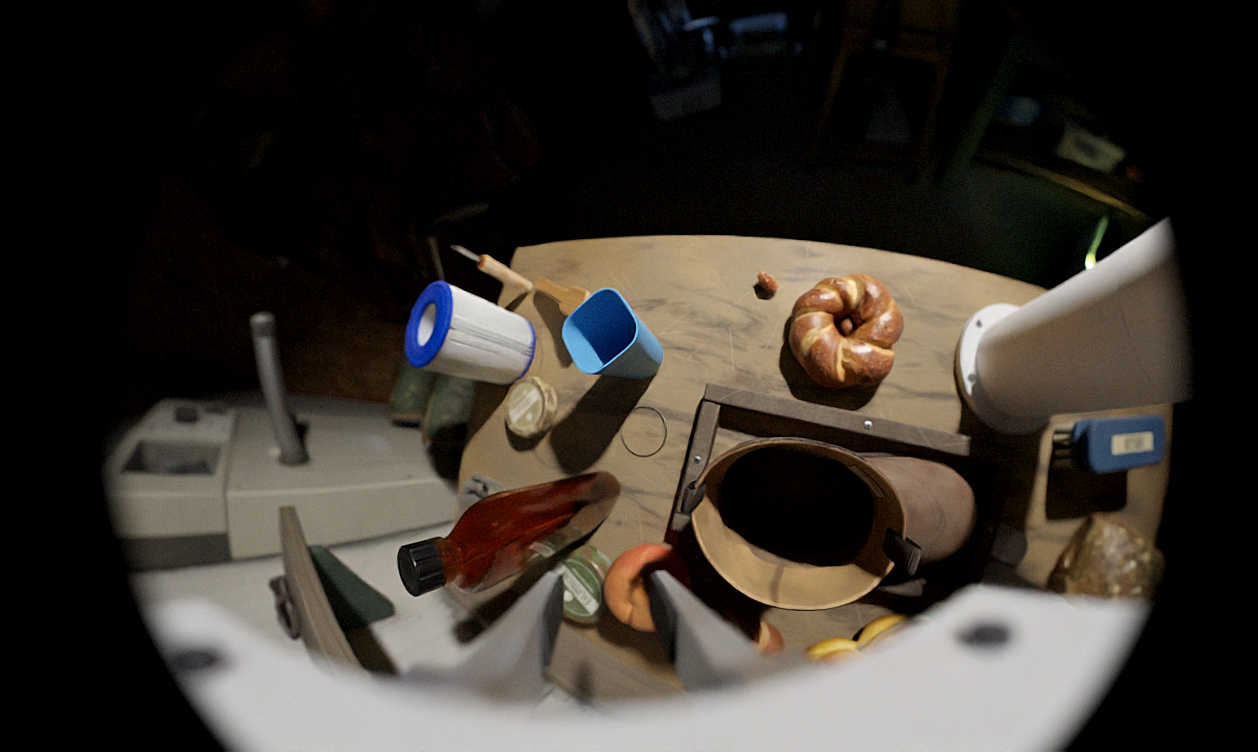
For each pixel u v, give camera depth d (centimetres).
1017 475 15.5
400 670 18.2
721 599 25.0
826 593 11.4
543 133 150.3
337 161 61.6
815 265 25.6
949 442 17.5
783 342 26.2
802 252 26.3
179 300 34.3
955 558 17.0
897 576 17.6
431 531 44.4
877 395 22.2
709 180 126.1
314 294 82.3
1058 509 12.8
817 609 10.5
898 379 21.5
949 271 20.0
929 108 52.4
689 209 128.3
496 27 100.2
